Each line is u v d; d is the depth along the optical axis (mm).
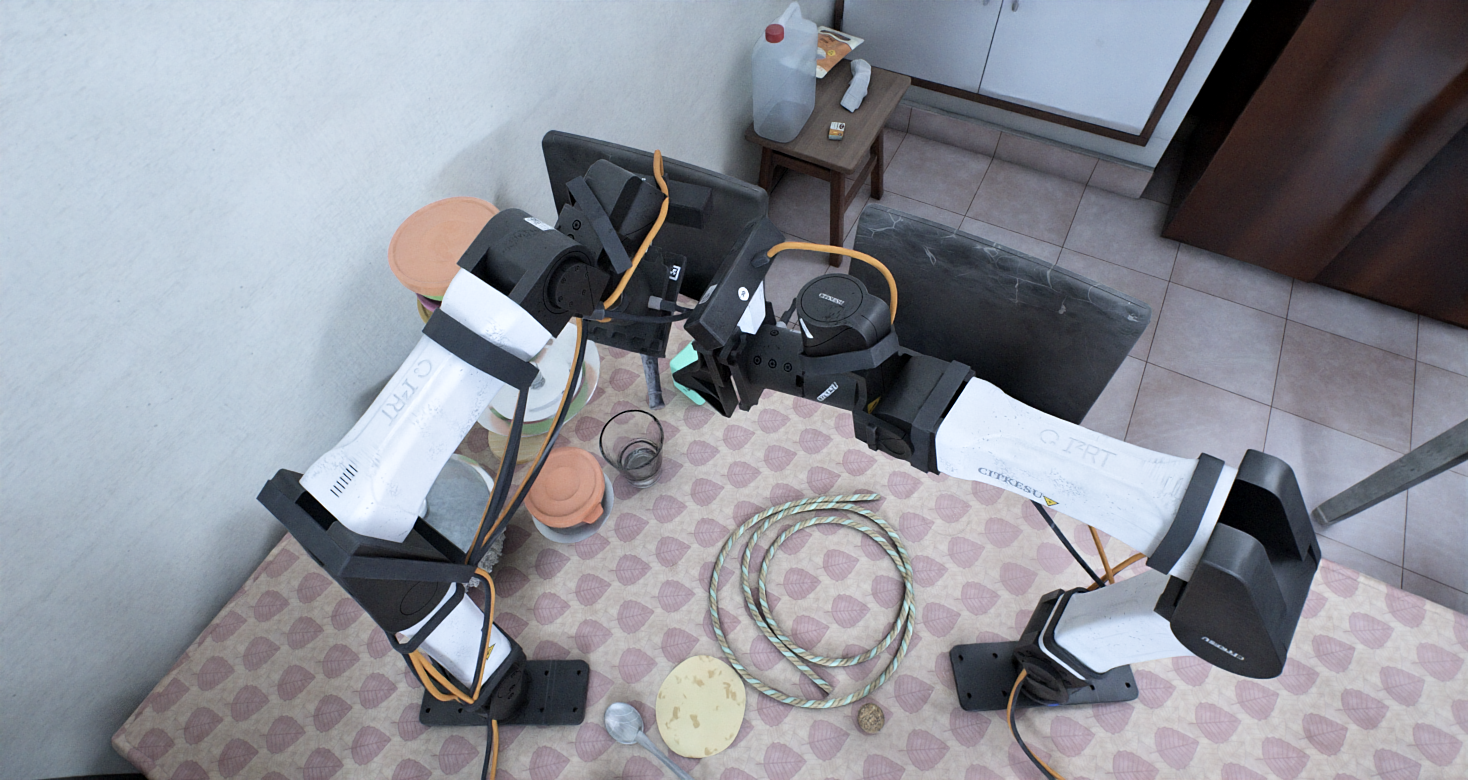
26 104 601
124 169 682
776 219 2220
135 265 721
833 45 1932
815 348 545
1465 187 1573
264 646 878
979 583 853
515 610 878
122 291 720
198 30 693
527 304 470
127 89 660
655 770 775
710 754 778
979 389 526
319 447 1026
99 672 853
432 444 472
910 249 947
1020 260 883
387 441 454
